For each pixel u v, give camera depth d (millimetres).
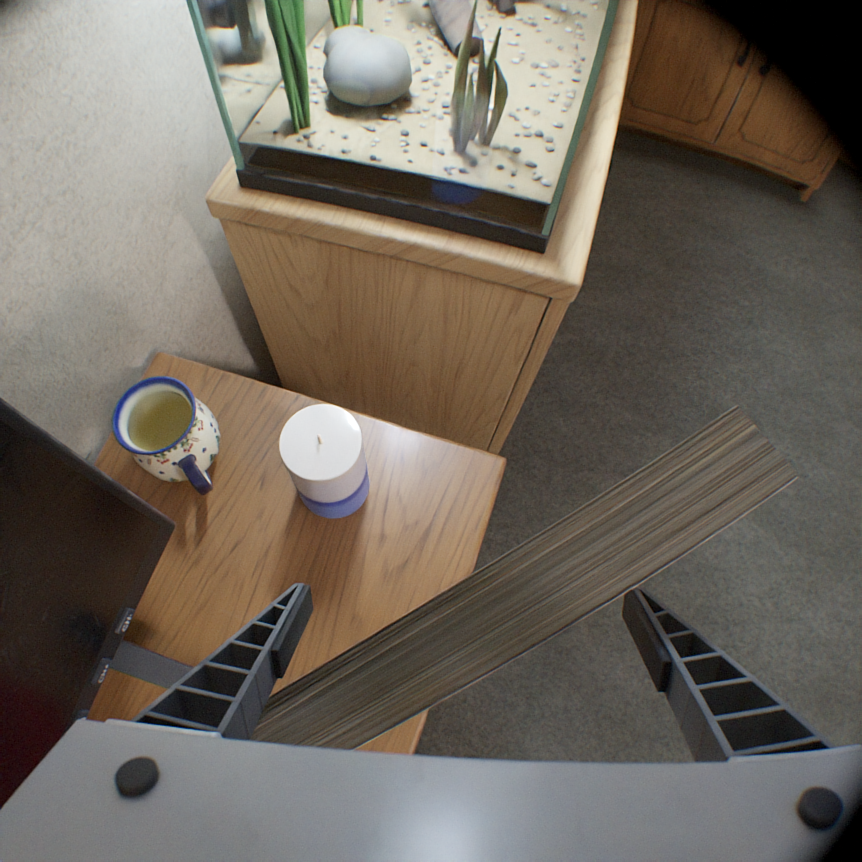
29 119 377
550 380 1197
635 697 959
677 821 55
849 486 1053
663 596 1017
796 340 1185
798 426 1111
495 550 1076
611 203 1366
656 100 1259
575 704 965
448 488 543
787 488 1066
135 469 579
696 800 57
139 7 425
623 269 1288
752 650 965
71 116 414
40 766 72
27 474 280
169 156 552
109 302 548
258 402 595
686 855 51
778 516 1048
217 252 712
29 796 66
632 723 944
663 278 1270
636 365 1193
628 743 933
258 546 538
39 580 315
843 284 1232
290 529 542
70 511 324
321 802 64
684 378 1173
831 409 1117
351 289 597
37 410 501
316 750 72
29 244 426
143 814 64
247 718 114
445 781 65
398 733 469
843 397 1125
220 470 571
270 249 583
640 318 1235
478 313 554
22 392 476
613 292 1266
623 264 1293
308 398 593
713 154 1402
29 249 428
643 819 56
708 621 992
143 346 629
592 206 480
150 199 550
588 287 1276
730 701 101
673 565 1035
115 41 420
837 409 1116
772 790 56
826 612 971
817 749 81
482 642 125
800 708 917
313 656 498
